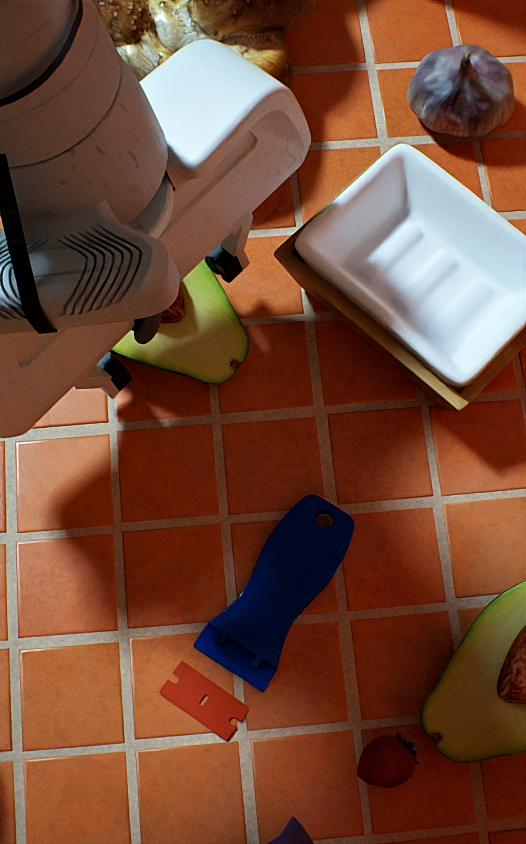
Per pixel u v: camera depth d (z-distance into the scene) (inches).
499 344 23.40
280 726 22.61
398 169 25.06
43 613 23.27
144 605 23.36
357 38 28.33
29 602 23.34
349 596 23.52
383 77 27.95
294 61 28.04
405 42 28.33
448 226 25.15
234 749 22.42
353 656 23.13
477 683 21.98
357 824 21.97
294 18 26.48
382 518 24.11
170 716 22.62
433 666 23.07
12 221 17.51
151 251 17.82
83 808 21.97
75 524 23.92
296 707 22.74
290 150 22.45
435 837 21.93
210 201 21.69
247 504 24.15
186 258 22.21
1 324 18.40
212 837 21.83
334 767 22.34
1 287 18.09
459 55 26.29
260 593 23.25
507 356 23.84
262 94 20.46
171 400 24.92
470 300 24.79
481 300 24.83
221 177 21.56
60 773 22.19
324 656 23.10
